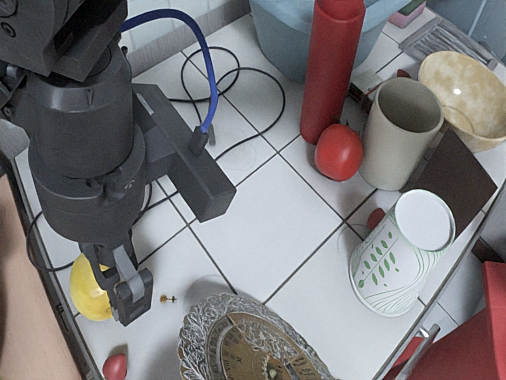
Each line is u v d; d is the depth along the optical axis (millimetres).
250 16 602
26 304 339
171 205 404
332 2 313
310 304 347
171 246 378
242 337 271
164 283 356
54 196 184
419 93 381
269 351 277
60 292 350
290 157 443
